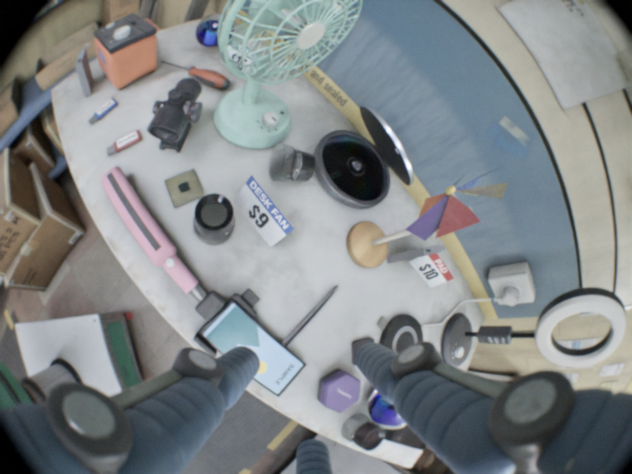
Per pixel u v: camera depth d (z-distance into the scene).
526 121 0.188
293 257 0.279
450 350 0.371
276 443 0.901
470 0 0.113
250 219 0.258
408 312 0.354
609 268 0.173
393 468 0.545
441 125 0.281
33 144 0.282
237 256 0.246
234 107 0.253
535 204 0.250
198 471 0.646
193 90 0.194
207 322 0.210
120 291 0.736
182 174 0.225
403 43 0.219
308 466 0.061
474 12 0.124
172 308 0.200
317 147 0.308
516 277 0.317
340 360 0.280
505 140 0.229
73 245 0.614
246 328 0.220
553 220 0.238
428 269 0.369
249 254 0.253
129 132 0.196
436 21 0.166
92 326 0.441
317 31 0.146
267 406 0.942
